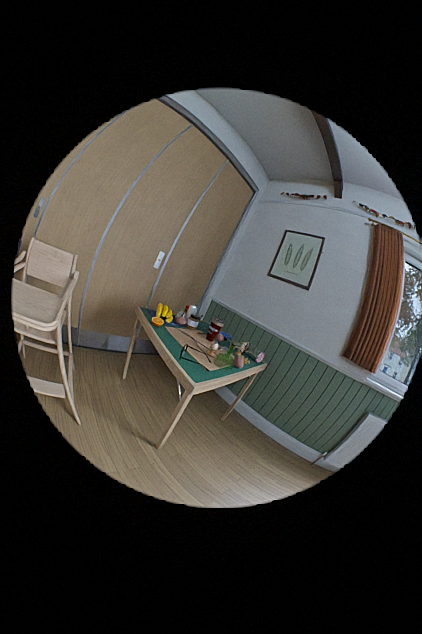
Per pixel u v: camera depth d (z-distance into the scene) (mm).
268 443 879
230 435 907
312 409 871
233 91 417
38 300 223
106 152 523
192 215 1335
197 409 1106
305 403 931
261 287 1517
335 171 871
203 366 604
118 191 786
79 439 272
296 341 1166
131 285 1187
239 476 489
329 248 1132
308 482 350
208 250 1639
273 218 1613
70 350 646
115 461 303
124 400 800
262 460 665
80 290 856
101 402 643
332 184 1142
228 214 1624
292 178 1540
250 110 667
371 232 834
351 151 546
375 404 505
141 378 1146
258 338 1393
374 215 794
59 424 242
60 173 336
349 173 844
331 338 977
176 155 924
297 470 522
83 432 337
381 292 686
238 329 1554
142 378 1154
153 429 695
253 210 1812
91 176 562
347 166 775
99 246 943
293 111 480
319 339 1042
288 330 1238
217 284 1867
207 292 1827
